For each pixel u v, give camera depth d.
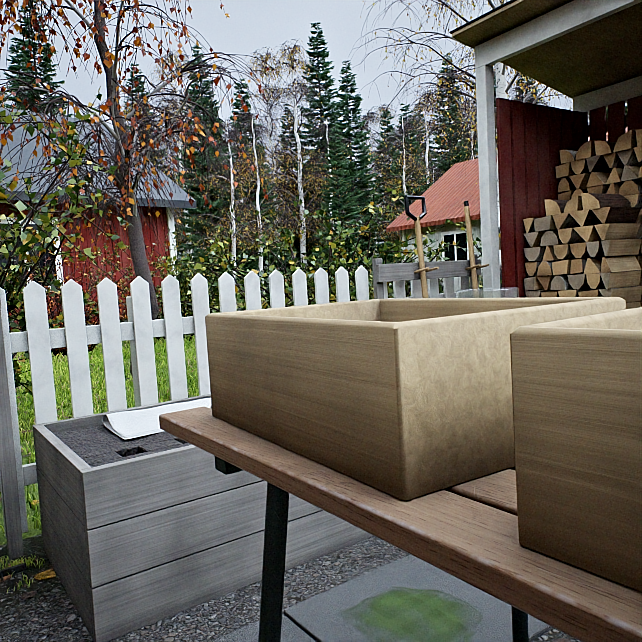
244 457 0.580
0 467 2.041
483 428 0.468
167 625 1.592
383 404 0.439
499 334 0.475
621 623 0.275
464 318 0.456
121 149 5.694
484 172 3.377
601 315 0.390
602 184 3.433
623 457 0.297
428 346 0.436
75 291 2.198
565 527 0.327
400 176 35.691
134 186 5.889
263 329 0.600
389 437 0.436
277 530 0.721
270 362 0.593
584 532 0.318
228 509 1.724
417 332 0.430
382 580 1.726
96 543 1.515
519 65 3.569
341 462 0.496
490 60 3.280
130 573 1.567
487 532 0.373
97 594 1.521
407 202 3.035
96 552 1.516
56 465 1.771
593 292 3.180
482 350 0.465
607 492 0.306
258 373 0.619
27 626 1.639
